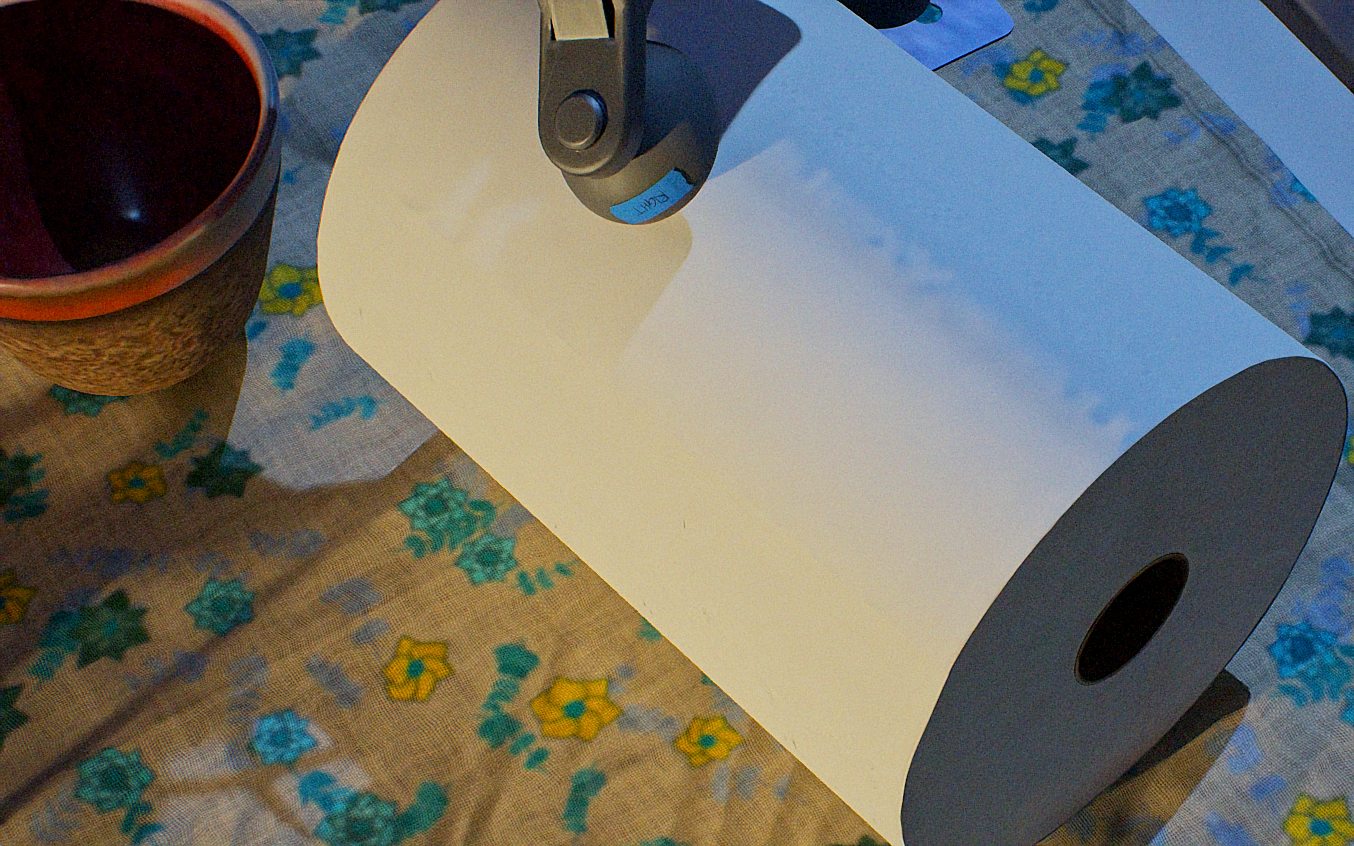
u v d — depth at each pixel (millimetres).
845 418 629
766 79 673
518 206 672
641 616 759
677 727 740
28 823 726
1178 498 648
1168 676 711
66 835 725
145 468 789
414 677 750
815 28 693
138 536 776
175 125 797
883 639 624
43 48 784
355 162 697
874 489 623
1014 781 679
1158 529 650
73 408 800
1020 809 692
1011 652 632
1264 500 687
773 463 635
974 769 656
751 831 723
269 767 736
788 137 662
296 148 852
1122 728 710
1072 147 847
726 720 741
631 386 655
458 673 750
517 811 727
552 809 728
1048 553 615
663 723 741
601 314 659
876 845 720
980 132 680
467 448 718
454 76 685
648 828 724
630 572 678
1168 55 867
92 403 801
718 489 645
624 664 751
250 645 755
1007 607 616
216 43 774
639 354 654
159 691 748
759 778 731
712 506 647
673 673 749
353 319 720
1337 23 1295
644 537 665
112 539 776
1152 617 688
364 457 789
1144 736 724
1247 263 822
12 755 738
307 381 804
